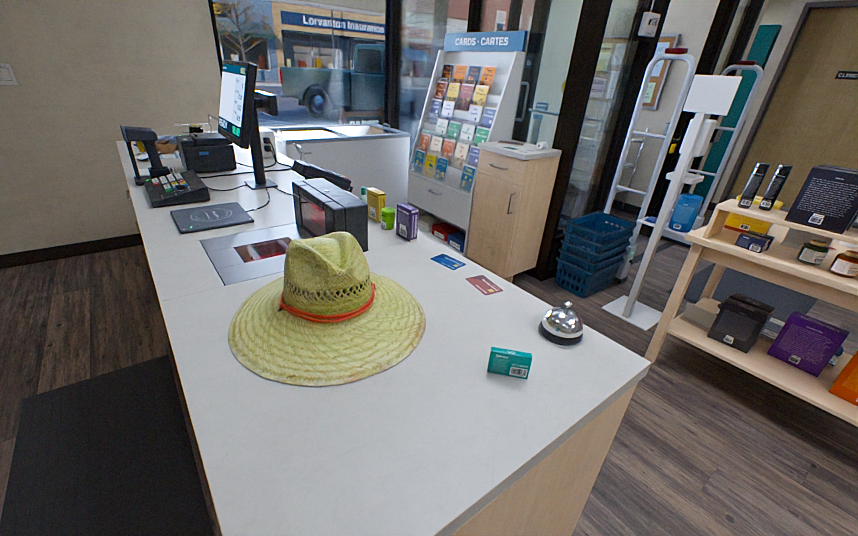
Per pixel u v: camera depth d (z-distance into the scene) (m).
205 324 0.729
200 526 1.251
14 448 1.463
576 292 2.715
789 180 4.181
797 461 1.610
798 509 1.426
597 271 2.573
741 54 3.358
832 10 3.657
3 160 2.409
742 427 1.755
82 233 2.793
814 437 1.727
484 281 0.938
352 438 0.526
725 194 4.599
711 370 2.093
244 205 1.321
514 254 2.638
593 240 2.484
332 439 0.523
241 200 1.364
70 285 2.478
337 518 0.433
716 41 3.043
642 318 2.491
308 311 0.671
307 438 0.522
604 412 0.647
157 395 1.714
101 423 1.571
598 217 2.846
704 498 1.443
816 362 1.716
